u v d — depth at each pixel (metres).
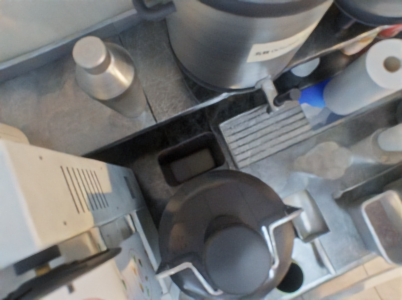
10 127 0.555
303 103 0.828
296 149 0.836
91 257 0.317
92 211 0.413
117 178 0.620
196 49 0.405
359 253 0.801
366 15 0.527
